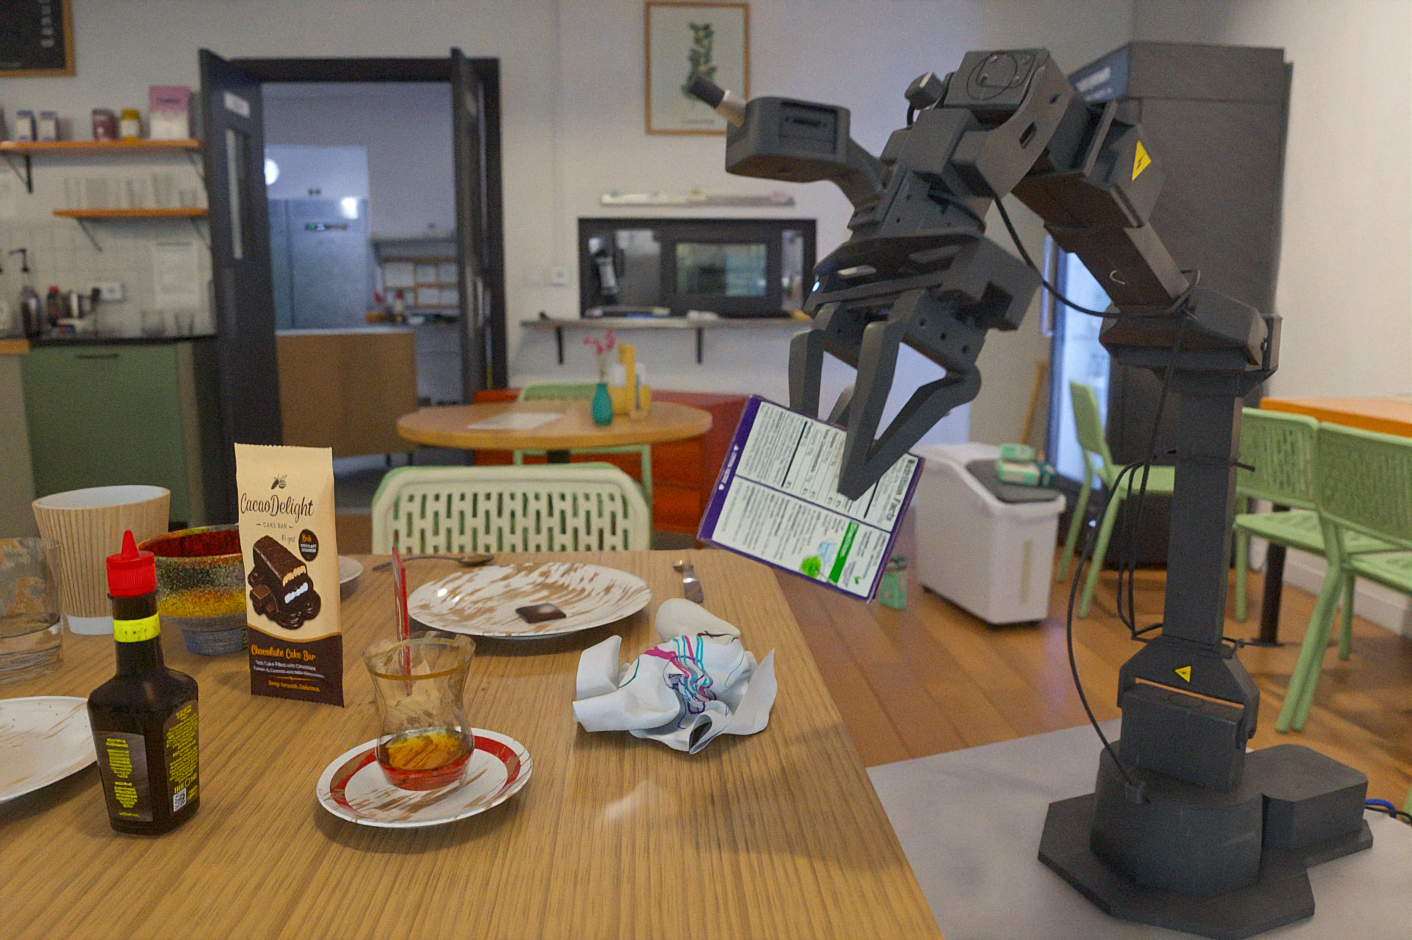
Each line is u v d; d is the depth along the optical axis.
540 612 0.817
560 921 0.426
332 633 0.645
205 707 0.651
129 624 0.477
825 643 2.966
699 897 0.444
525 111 4.551
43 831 0.491
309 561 0.631
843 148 0.422
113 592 0.475
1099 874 0.758
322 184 9.796
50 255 4.507
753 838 0.494
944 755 0.987
